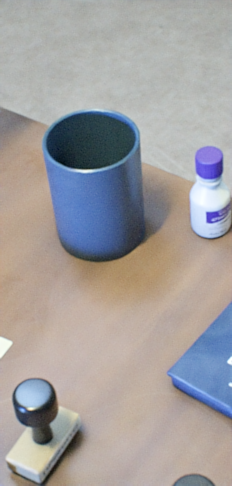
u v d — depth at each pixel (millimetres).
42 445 790
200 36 2402
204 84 2287
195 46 2378
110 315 893
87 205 886
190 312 889
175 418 820
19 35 2452
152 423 818
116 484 784
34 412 752
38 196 993
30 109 2271
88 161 948
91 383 847
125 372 852
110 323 887
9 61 2389
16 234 962
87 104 2269
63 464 799
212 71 2315
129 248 933
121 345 871
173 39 2401
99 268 928
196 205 921
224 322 858
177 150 2153
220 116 2214
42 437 785
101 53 2384
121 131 915
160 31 2424
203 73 2312
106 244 918
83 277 923
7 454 808
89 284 917
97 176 864
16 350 875
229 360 832
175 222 959
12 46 2426
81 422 823
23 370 861
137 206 914
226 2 2484
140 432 814
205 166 892
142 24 2447
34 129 1057
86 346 873
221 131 2182
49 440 791
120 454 802
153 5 2495
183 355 839
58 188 888
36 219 973
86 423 822
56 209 916
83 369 857
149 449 803
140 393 838
